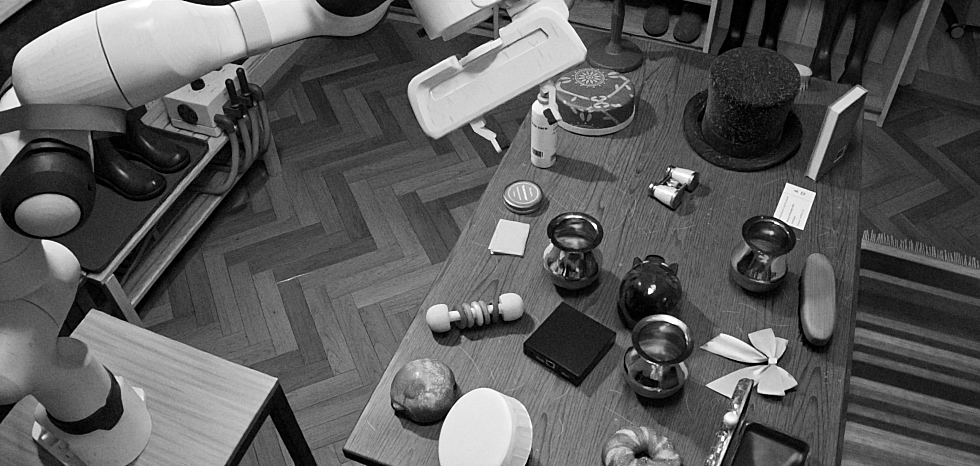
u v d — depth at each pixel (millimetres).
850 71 3025
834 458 1097
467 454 1034
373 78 3244
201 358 1345
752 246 1230
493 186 1498
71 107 719
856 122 1628
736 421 974
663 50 1808
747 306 1294
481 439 1028
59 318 1001
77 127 722
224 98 2444
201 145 2436
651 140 1586
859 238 2599
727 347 1232
